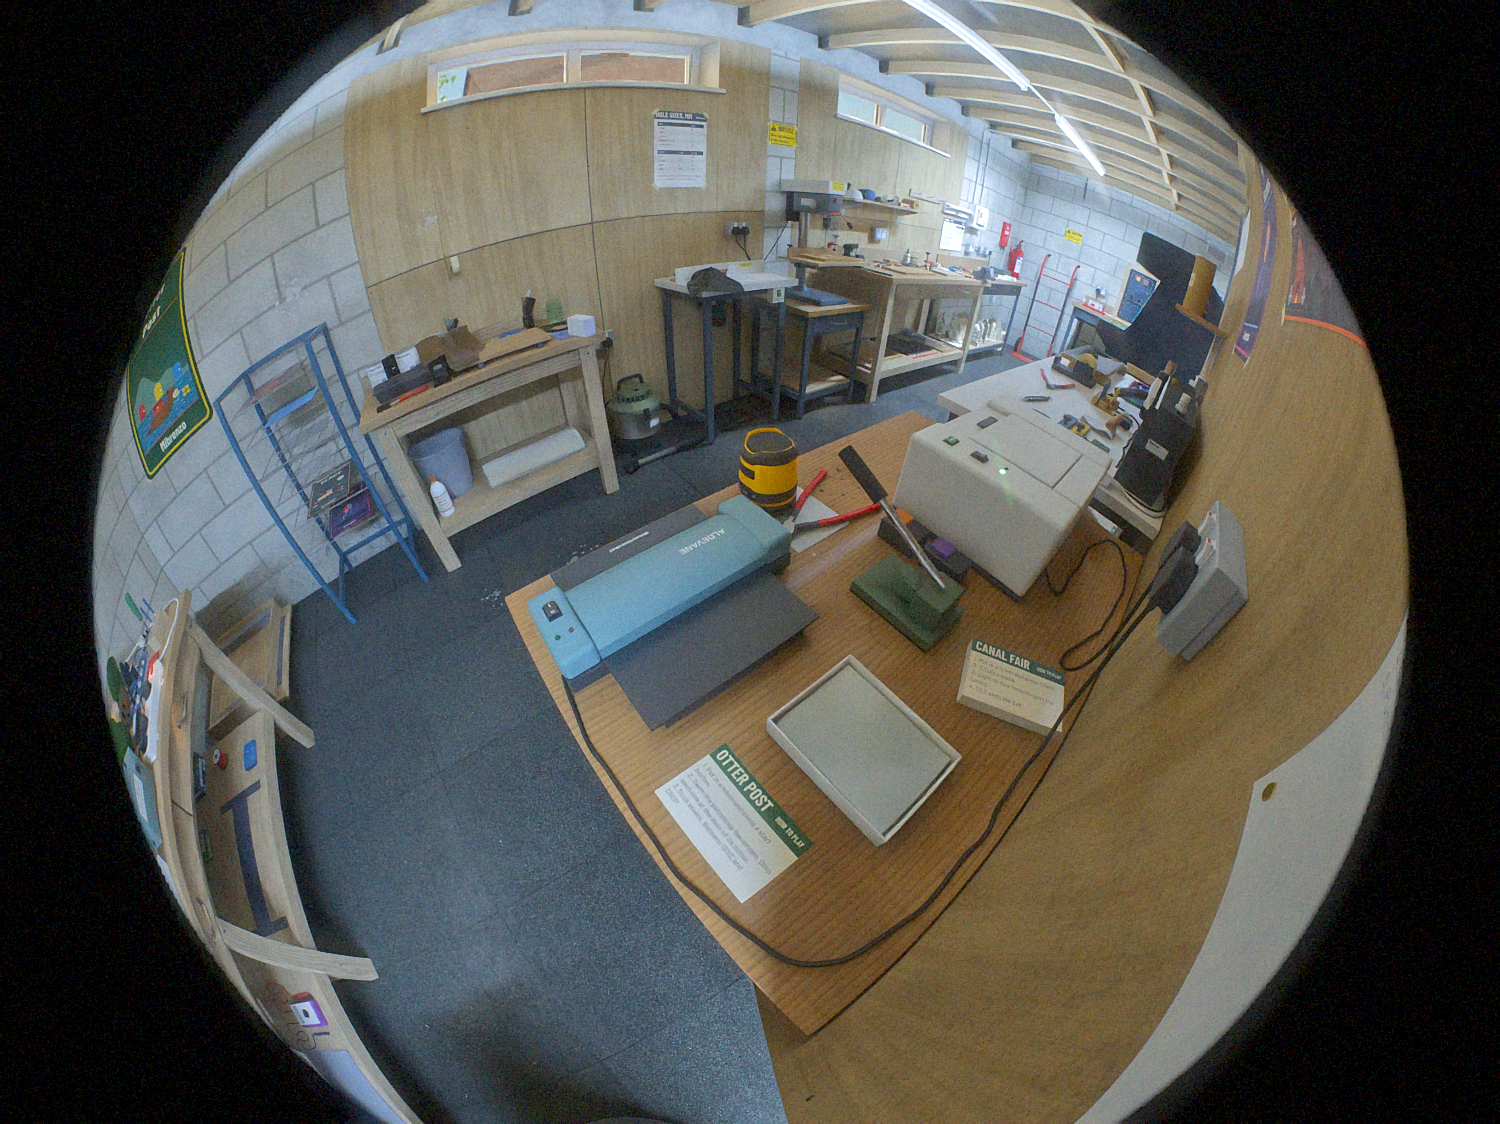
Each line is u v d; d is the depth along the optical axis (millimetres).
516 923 871
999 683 473
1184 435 580
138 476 496
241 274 600
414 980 670
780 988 281
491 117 930
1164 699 250
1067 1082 51
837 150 1935
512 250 1424
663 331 2190
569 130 1170
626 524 1949
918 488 640
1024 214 3405
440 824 1025
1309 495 131
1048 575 590
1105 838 194
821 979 286
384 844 937
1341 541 82
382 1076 277
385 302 1193
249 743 770
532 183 1263
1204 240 1910
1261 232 283
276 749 1040
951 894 334
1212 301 1392
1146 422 641
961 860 352
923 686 495
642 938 892
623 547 596
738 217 1962
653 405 2148
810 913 330
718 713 470
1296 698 89
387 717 1236
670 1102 564
